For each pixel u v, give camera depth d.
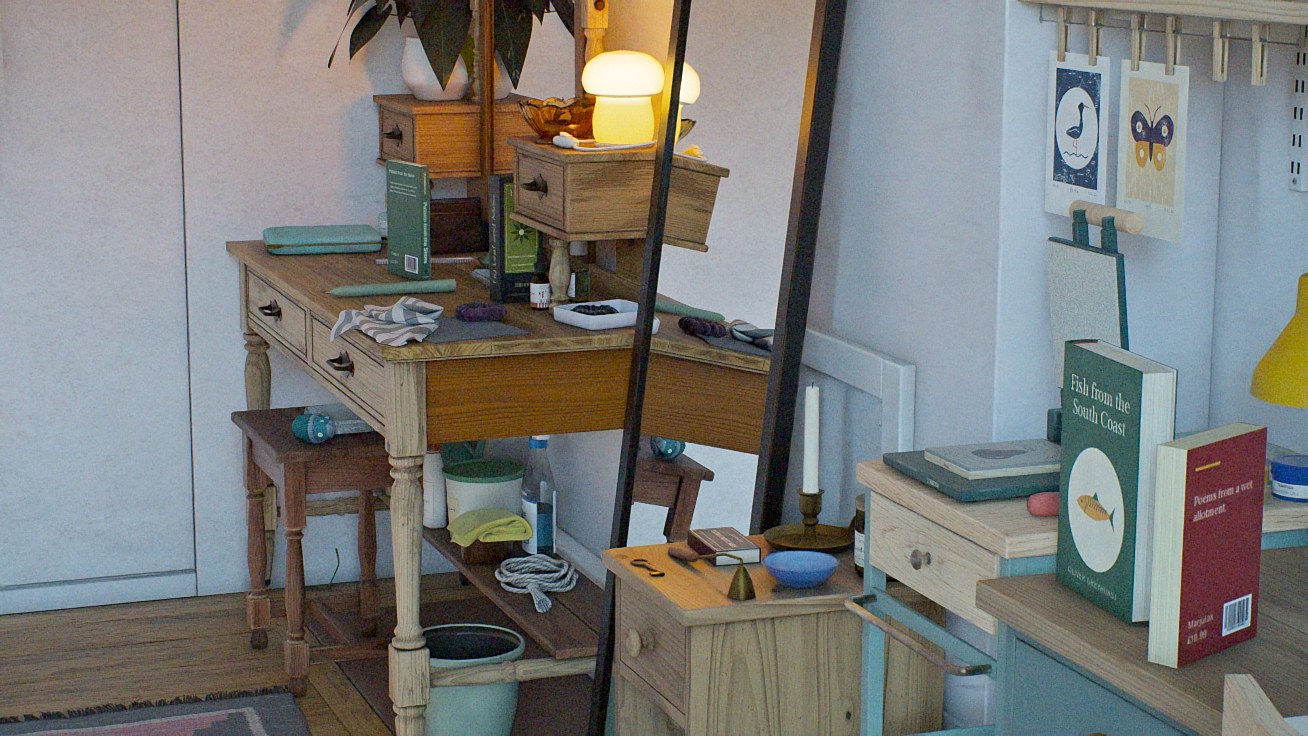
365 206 4.923
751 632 2.965
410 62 4.651
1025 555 2.432
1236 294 3.025
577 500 4.528
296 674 4.305
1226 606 2.164
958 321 3.058
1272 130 2.933
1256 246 2.979
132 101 4.734
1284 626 2.243
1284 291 2.930
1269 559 2.471
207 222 4.815
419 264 4.284
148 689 4.361
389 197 4.354
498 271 4.057
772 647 2.979
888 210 3.225
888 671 3.043
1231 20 2.800
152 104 4.748
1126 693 2.186
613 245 4.253
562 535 4.596
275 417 4.491
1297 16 2.374
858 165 3.303
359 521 4.636
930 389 3.142
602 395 3.822
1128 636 2.211
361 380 3.900
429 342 3.708
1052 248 2.699
